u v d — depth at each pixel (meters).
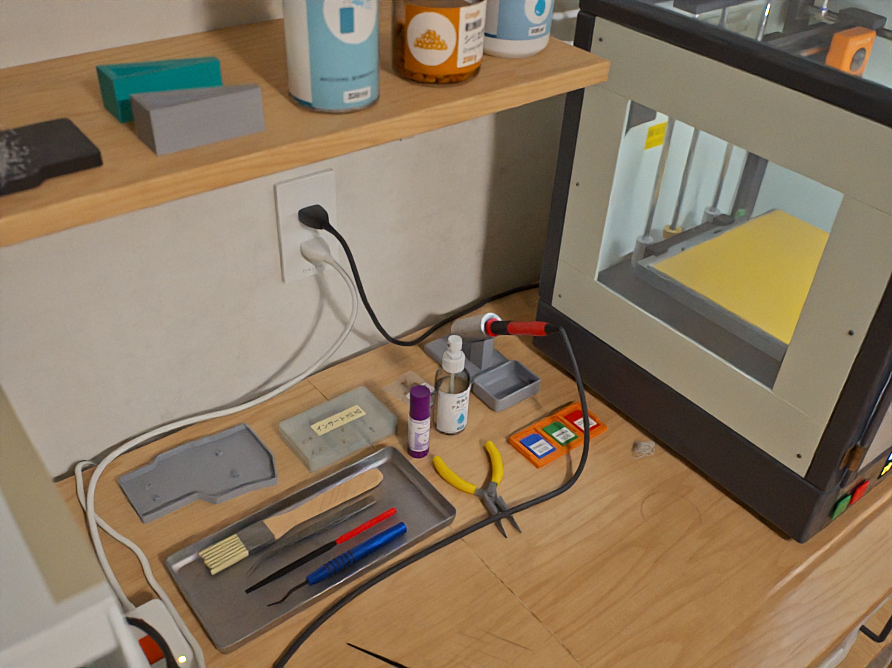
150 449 0.896
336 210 0.926
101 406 0.879
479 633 0.738
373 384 0.992
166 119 0.539
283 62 0.689
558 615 0.755
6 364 0.790
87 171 0.527
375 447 0.910
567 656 0.724
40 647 0.351
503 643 0.731
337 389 0.982
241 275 0.902
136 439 0.897
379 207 0.972
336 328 1.030
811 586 0.791
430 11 0.622
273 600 0.753
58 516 0.395
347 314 1.029
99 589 0.366
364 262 1.002
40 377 0.819
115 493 0.846
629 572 0.795
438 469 0.877
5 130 0.548
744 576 0.797
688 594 0.779
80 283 0.794
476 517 0.839
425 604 0.758
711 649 0.735
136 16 0.703
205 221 0.842
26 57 0.667
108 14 0.688
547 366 1.032
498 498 0.849
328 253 0.908
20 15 0.648
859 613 0.769
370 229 0.981
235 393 0.983
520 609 0.758
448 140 0.986
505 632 0.739
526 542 0.817
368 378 1.000
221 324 0.919
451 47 0.639
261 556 0.779
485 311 1.118
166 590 0.760
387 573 0.776
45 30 0.665
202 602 0.749
